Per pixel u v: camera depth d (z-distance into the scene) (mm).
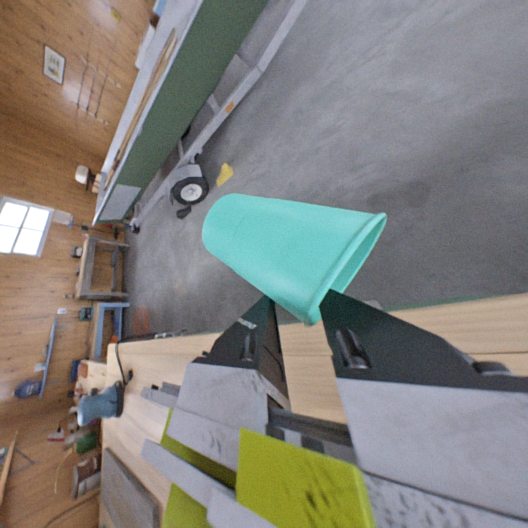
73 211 3574
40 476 973
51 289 2753
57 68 2993
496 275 532
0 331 2198
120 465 535
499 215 545
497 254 537
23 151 3431
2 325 2233
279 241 90
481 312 135
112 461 567
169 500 73
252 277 110
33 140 3680
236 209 122
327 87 1070
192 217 1997
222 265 1496
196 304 1662
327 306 84
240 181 1515
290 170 1170
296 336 239
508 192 537
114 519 490
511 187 534
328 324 74
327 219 81
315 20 1216
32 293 2577
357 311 73
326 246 74
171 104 1193
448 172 646
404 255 703
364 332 63
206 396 75
